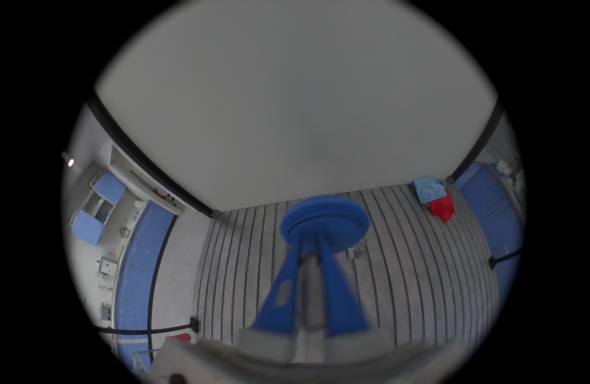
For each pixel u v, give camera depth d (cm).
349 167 33.2
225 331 22.8
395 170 32.5
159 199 157.4
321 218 9.2
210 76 10.7
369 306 21.0
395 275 23.1
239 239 44.1
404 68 7.3
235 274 36.1
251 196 45.7
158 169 25.4
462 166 20.1
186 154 24.8
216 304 29.3
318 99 17.2
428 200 28.5
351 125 21.6
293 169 34.3
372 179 37.5
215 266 38.9
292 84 14.8
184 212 214.3
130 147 13.2
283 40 7.5
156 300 91.0
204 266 39.8
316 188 42.4
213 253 43.4
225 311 27.5
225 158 28.7
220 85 12.8
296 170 34.6
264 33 6.1
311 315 23.8
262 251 38.9
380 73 10.3
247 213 51.1
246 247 41.2
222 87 13.3
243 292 31.2
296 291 5.4
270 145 26.8
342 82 13.7
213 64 8.9
